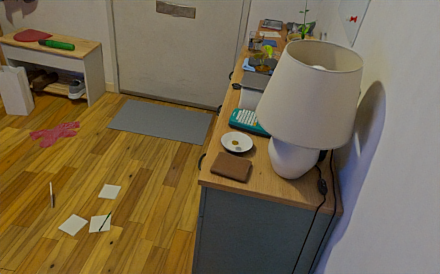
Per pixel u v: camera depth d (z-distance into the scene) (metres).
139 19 2.541
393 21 0.883
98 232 1.807
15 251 1.691
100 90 2.847
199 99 2.831
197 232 1.153
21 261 1.653
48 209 1.899
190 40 2.553
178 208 1.981
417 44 0.722
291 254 1.116
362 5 1.175
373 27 1.031
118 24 2.597
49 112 2.621
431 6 0.701
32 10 2.677
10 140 2.325
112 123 2.579
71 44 2.485
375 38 0.990
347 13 1.369
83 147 2.334
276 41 2.030
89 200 1.971
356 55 0.874
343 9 1.460
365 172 0.854
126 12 2.531
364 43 1.084
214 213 1.081
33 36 2.612
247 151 1.121
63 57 2.521
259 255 1.152
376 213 0.750
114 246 1.749
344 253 0.899
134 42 2.654
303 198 0.974
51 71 2.955
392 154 0.726
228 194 1.021
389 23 0.907
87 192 2.017
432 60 0.648
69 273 1.622
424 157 0.604
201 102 2.844
